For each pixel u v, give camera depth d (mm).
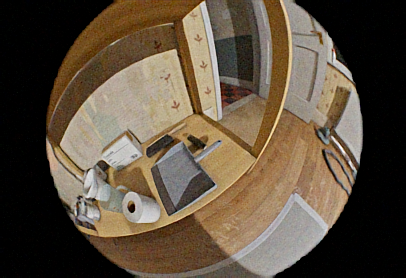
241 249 157
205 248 196
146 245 166
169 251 168
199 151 410
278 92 145
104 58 143
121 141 326
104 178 312
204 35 362
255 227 237
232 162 344
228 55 1221
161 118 544
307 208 153
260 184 404
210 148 341
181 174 337
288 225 155
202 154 333
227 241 215
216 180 304
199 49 416
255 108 919
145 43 241
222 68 1538
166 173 347
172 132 506
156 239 221
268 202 315
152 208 204
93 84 169
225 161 353
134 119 434
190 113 658
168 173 346
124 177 343
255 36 580
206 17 257
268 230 194
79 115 156
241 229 252
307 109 536
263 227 221
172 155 412
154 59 327
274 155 502
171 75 435
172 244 211
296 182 317
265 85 931
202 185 296
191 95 553
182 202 255
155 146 431
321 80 229
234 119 837
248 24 531
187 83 519
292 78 549
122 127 402
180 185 304
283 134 599
